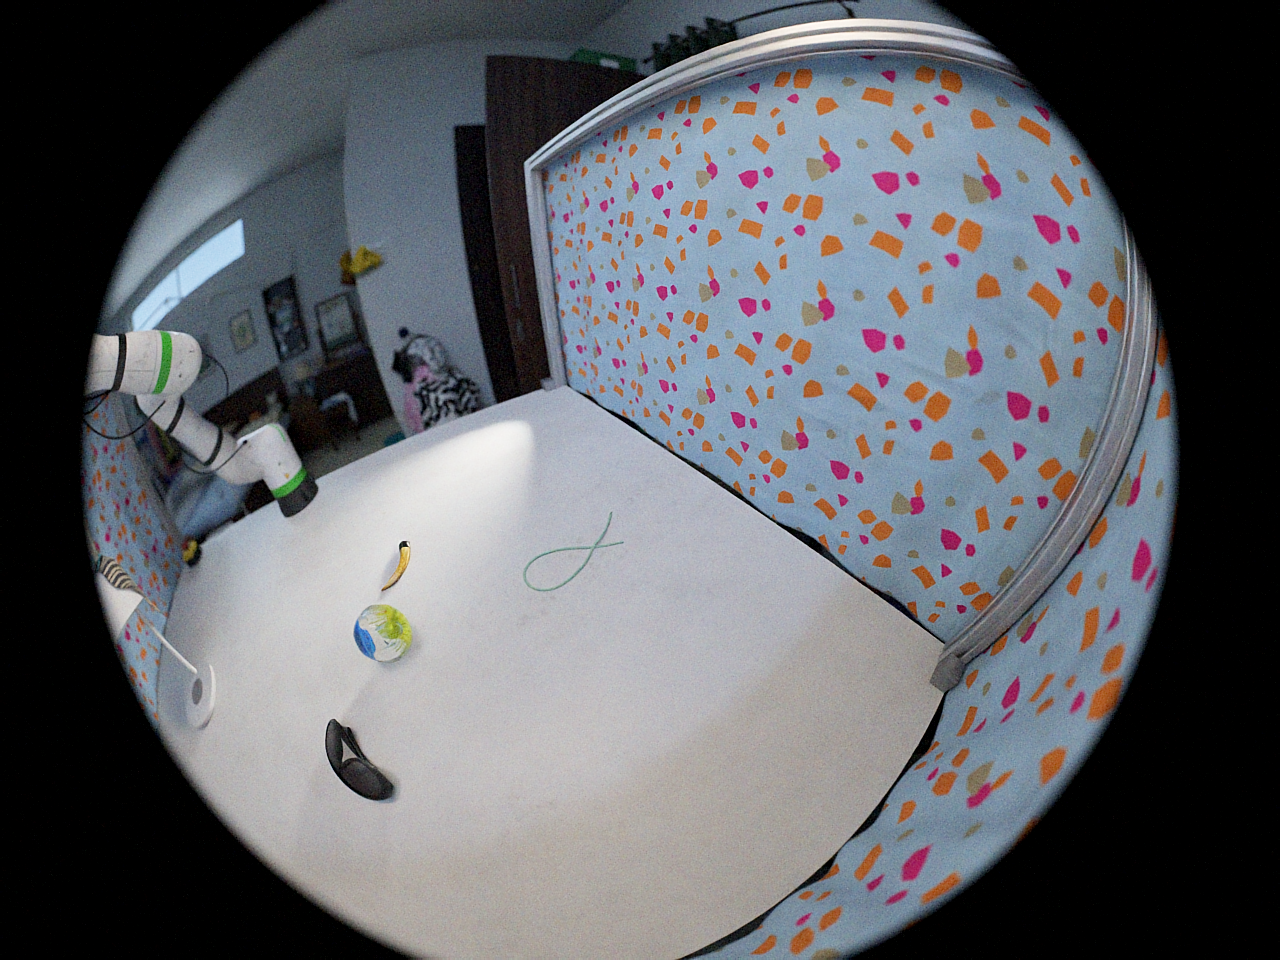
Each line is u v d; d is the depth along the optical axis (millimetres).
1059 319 105
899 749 208
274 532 558
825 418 428
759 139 297
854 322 338
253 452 499
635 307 692
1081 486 104
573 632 422
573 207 720
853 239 286
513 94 733
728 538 549
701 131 352
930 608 330
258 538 531
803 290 371
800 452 481
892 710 257
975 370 220
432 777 227
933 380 269
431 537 576
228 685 186
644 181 497
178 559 332
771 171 316
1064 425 130
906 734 221
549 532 585
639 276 635
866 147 202
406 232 1408
